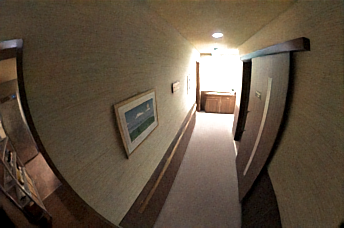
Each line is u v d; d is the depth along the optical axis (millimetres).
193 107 3193
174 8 834
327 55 218
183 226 920
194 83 3200
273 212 423
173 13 940
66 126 305
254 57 1352
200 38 1989
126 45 615
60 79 275
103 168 466
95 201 353
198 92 4675
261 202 676
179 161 2017
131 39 648
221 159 2180
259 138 1121
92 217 799
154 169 1044
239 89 2609
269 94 968
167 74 1283
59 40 236
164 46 1148
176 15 991
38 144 173
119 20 512
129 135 684
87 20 326
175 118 1655
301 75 499
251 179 1044
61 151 266
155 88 997
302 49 400
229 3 671
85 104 398
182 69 1895
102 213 361
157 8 811
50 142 227
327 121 247
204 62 4466
